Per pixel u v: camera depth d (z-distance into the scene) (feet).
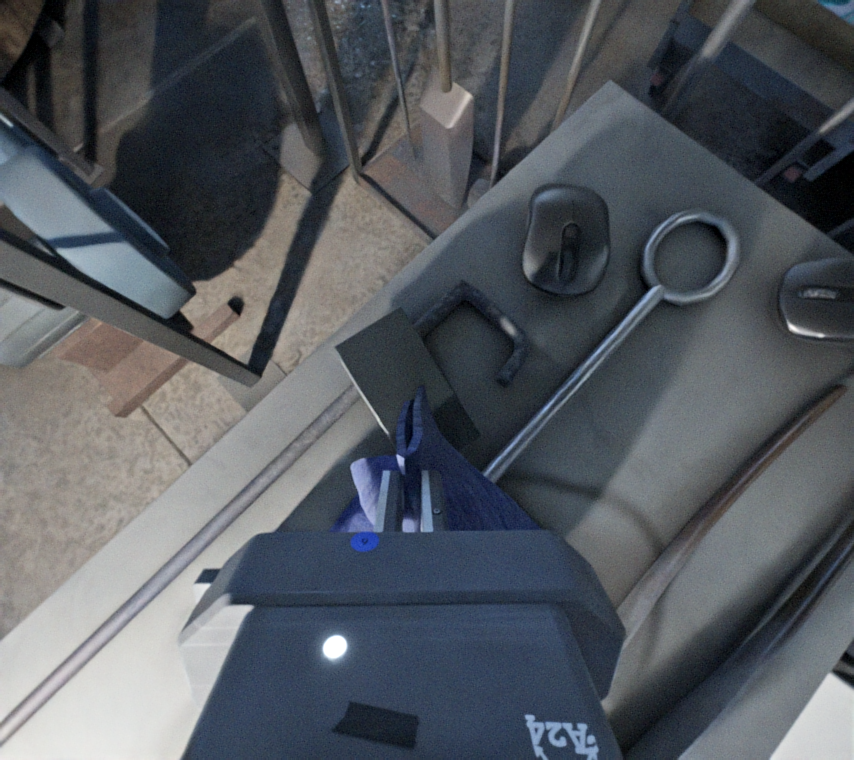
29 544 3.237
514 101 4.151
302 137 3.880
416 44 4.314
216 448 0.998
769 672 0.890
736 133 4.058
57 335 2.766
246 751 0.233
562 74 4.223
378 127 4.086
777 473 0.981
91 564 0.941
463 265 1.102
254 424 1.011
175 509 0.967
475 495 0.798
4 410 3.472
